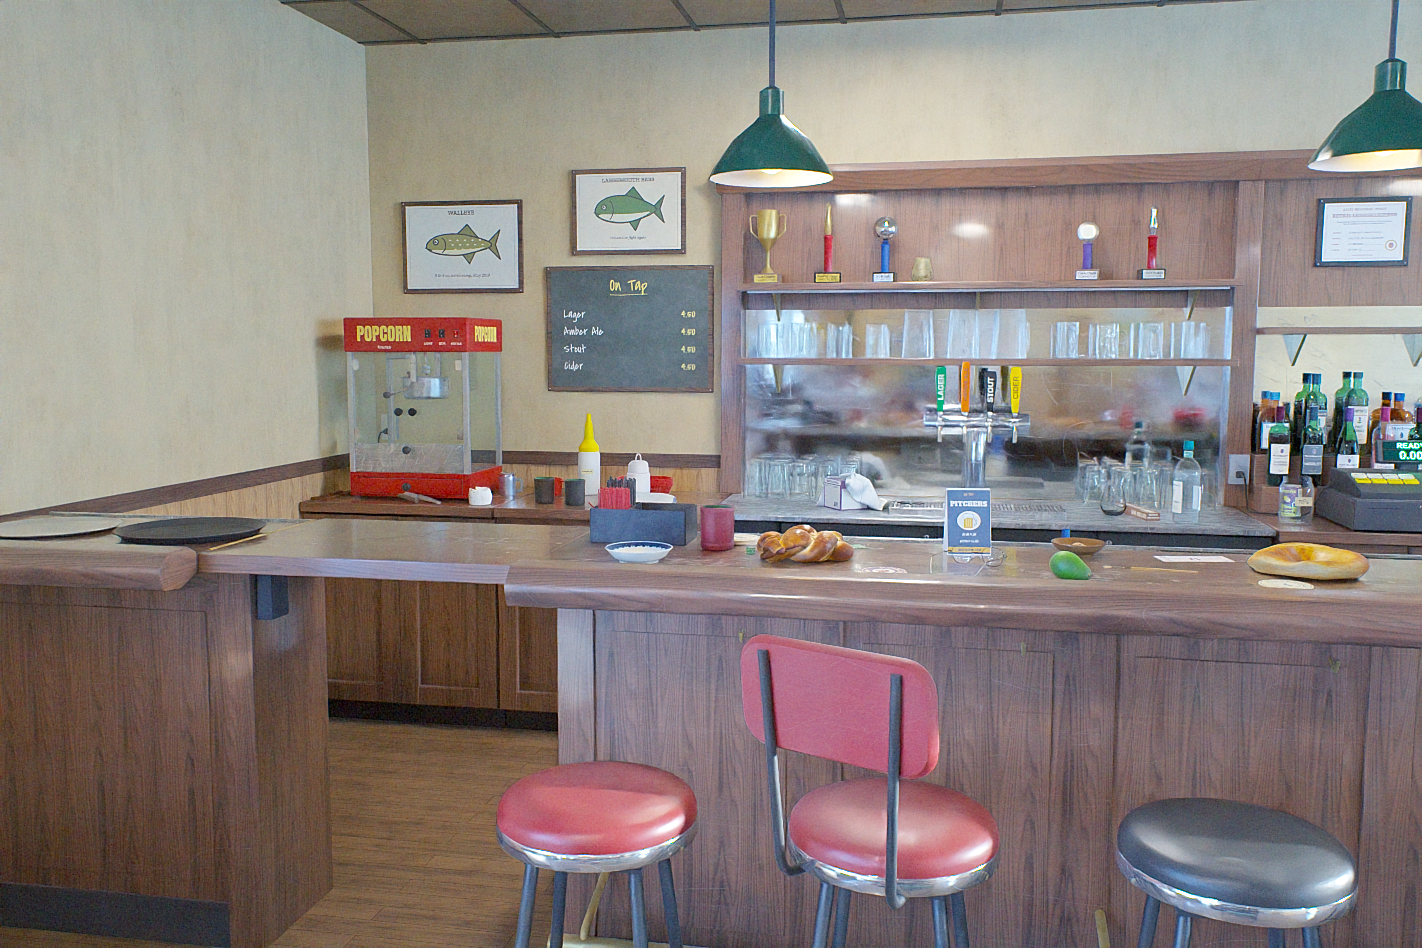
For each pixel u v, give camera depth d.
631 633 2.789
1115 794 2.618
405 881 3.455
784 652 1.897
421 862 3.581
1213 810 2.040
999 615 2.281
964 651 2.644
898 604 2.314
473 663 4.750
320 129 4.904
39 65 3.394
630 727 2.813
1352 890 1.851
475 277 5.253
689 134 5.028
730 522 2.784
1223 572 2.532
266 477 4.549
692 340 5.095
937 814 2.017
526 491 5.137
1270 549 2.562
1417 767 2.495
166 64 3.938
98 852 3.129
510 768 4.372
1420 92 4.491
